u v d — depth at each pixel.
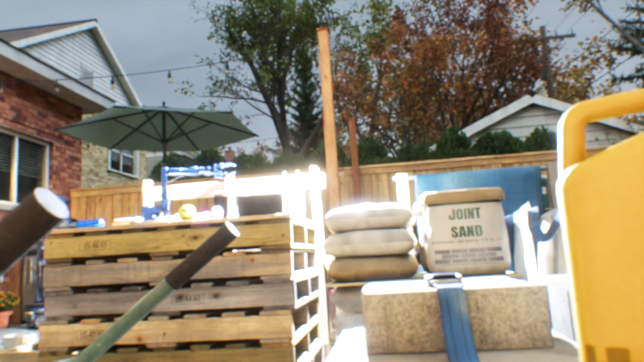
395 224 2.242
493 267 2.117
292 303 2.121
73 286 2.282
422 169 7.620
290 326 2.094
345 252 2.215
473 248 2.133
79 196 8.267
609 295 0.454
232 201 3.138
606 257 0.458
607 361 0.449
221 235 0.918
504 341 0.679
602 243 0.461
